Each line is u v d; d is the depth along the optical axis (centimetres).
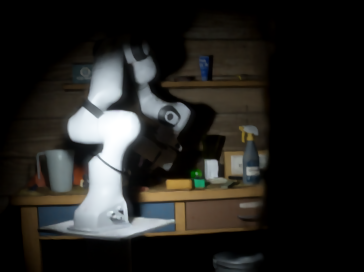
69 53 266.7
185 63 273.8
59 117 268.6
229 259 257.9
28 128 264.6
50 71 265.6
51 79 266.8
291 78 22.3
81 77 256.3
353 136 19.6
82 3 267.3
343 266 19.9
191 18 274.1
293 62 21.9
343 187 20.1
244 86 266.0
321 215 20.8
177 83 256.2
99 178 174.8
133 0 270.2
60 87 266.3
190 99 274.2
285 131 23.3
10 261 263.9
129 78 272.6
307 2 20.4
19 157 266.2
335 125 20.0
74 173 250.6
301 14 20.8
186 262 274.9
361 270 16.4
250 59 277.9
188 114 227.5
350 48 17.5
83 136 176.7
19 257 264.4
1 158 265.1
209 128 275.7
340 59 19.6
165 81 272.6
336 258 20.3
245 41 277.5
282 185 23.9
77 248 268.1
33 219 211.4
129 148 270.8
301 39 21.0
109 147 173.9
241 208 221.7
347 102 19.6
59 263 267.0
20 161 264.2
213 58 275.5
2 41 262.5
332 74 19.9
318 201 20.9
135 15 270.6
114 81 179.1
